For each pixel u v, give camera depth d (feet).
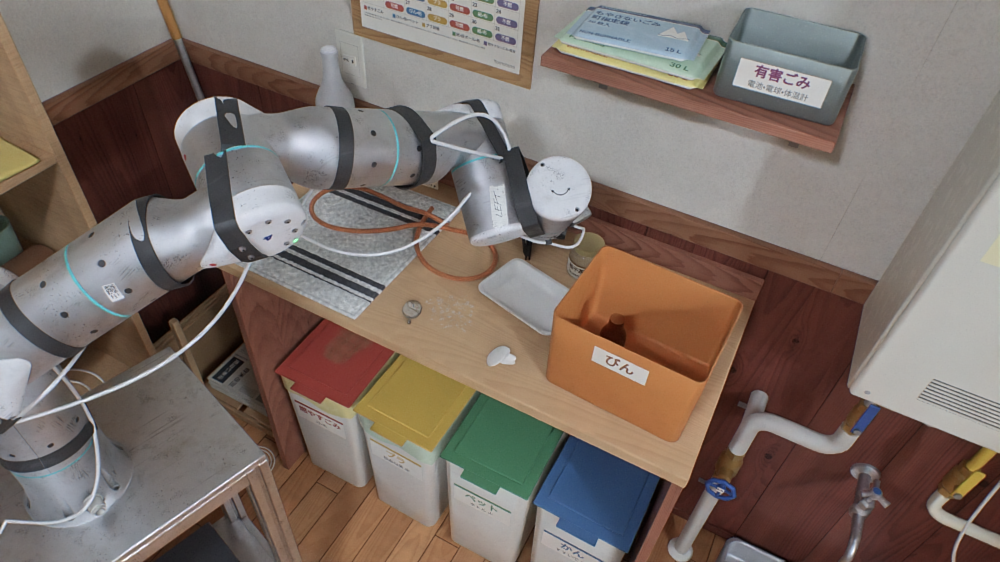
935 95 3.284
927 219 3.363
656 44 3.298
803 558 5.926
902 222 3.739
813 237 4.046
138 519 3.524
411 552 6.042
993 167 2.667
